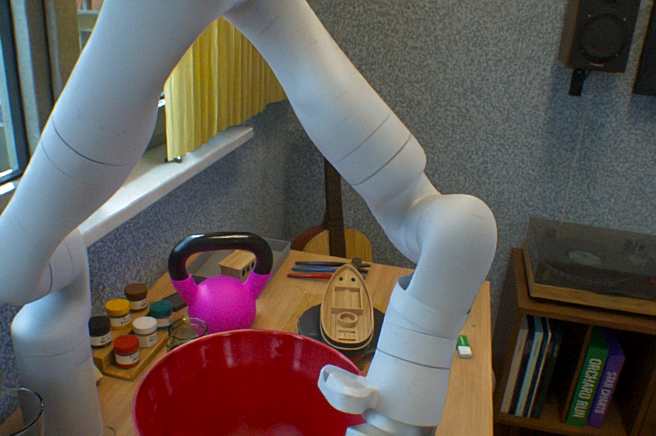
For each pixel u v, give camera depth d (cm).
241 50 140.2
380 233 216.8
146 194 106.2
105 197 57.6
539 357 173.1
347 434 48.8
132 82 47.3
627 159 186.9
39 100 93.1
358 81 48.1
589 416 178.1
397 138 48.5
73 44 95.9
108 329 93.7
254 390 82.8
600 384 172.7
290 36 48.5
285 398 82.6
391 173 48.5
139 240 117.4
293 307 117.2
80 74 48.6
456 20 182.9
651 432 170.5
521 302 165.9
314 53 48.0
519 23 179.0
